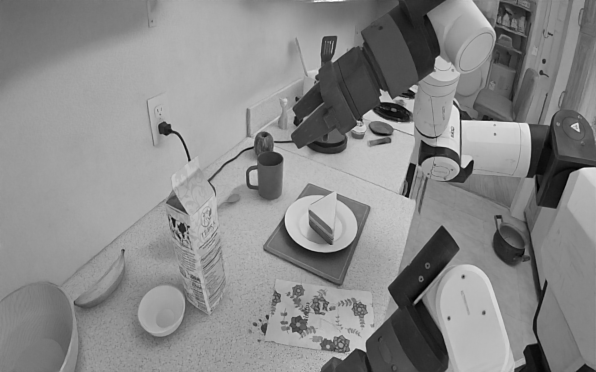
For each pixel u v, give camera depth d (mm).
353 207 855
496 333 237
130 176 735
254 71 1114
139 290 613
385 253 729
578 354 285
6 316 435
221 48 918
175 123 834
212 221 517
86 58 537
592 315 259
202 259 515
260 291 636
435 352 278
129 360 490
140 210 794
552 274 363
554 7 2792
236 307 602
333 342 547
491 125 487
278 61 1246
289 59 1324
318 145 1103
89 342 502
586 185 307
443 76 388
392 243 756
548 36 3000
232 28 936
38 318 481
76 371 452
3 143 414
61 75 496
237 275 666
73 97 535
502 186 2807
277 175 843
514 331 1526
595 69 1319
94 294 555
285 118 1221
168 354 510
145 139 751
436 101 426
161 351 513
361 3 2021
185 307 592
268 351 532
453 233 2232
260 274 671
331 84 358
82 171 600
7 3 348
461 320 257
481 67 3905
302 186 936
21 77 418
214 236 532
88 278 620
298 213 806
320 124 377
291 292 635
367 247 745
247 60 1057
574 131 380
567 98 1707
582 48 1461
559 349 334
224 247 729
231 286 642
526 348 463
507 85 3943
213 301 577
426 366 280
